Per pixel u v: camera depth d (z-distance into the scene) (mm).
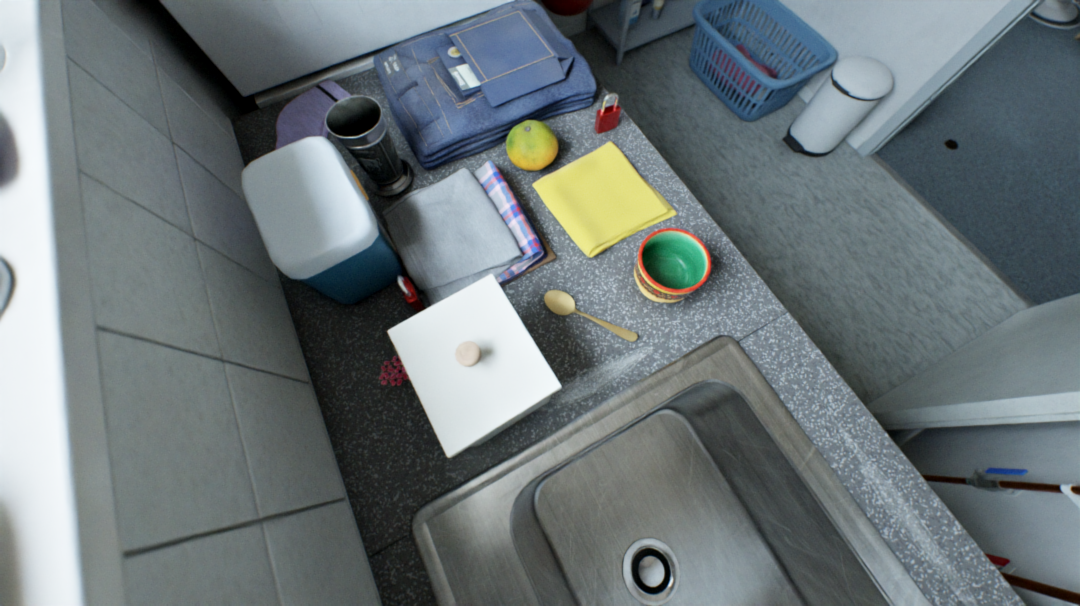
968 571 424
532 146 573
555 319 534
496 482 458
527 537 503
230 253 468
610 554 611
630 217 584
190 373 321
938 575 423
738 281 553
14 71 265
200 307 371
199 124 552
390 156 561
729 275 557
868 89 1439
